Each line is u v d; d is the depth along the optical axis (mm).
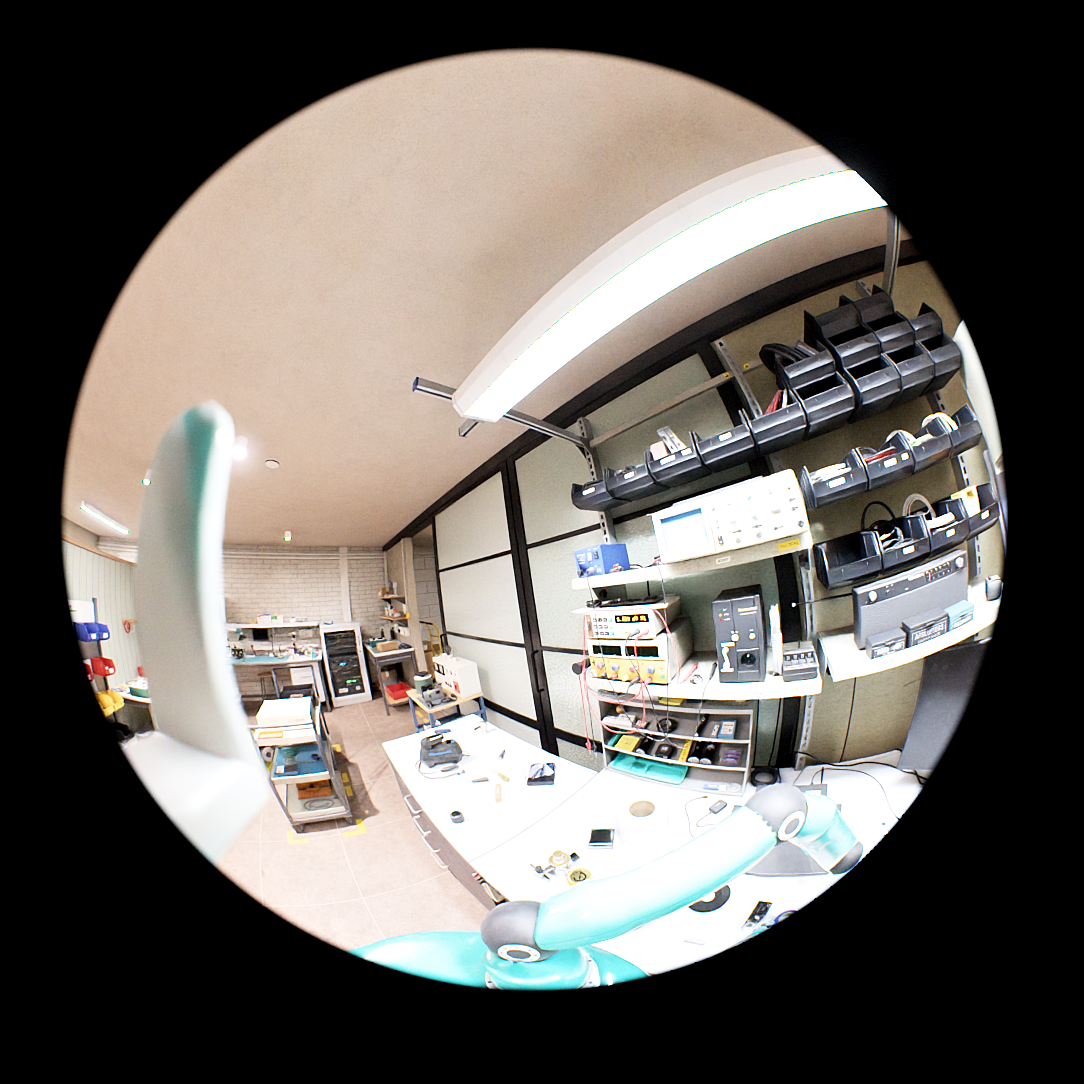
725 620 529
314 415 1018
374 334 729
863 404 318
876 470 299
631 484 811
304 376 782
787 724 525
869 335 241
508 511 1688
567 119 161
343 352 754
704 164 215
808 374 411
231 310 362
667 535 591
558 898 112
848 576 351
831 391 367
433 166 257
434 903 371
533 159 278
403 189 297
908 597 210
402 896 369
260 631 2591
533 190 368
